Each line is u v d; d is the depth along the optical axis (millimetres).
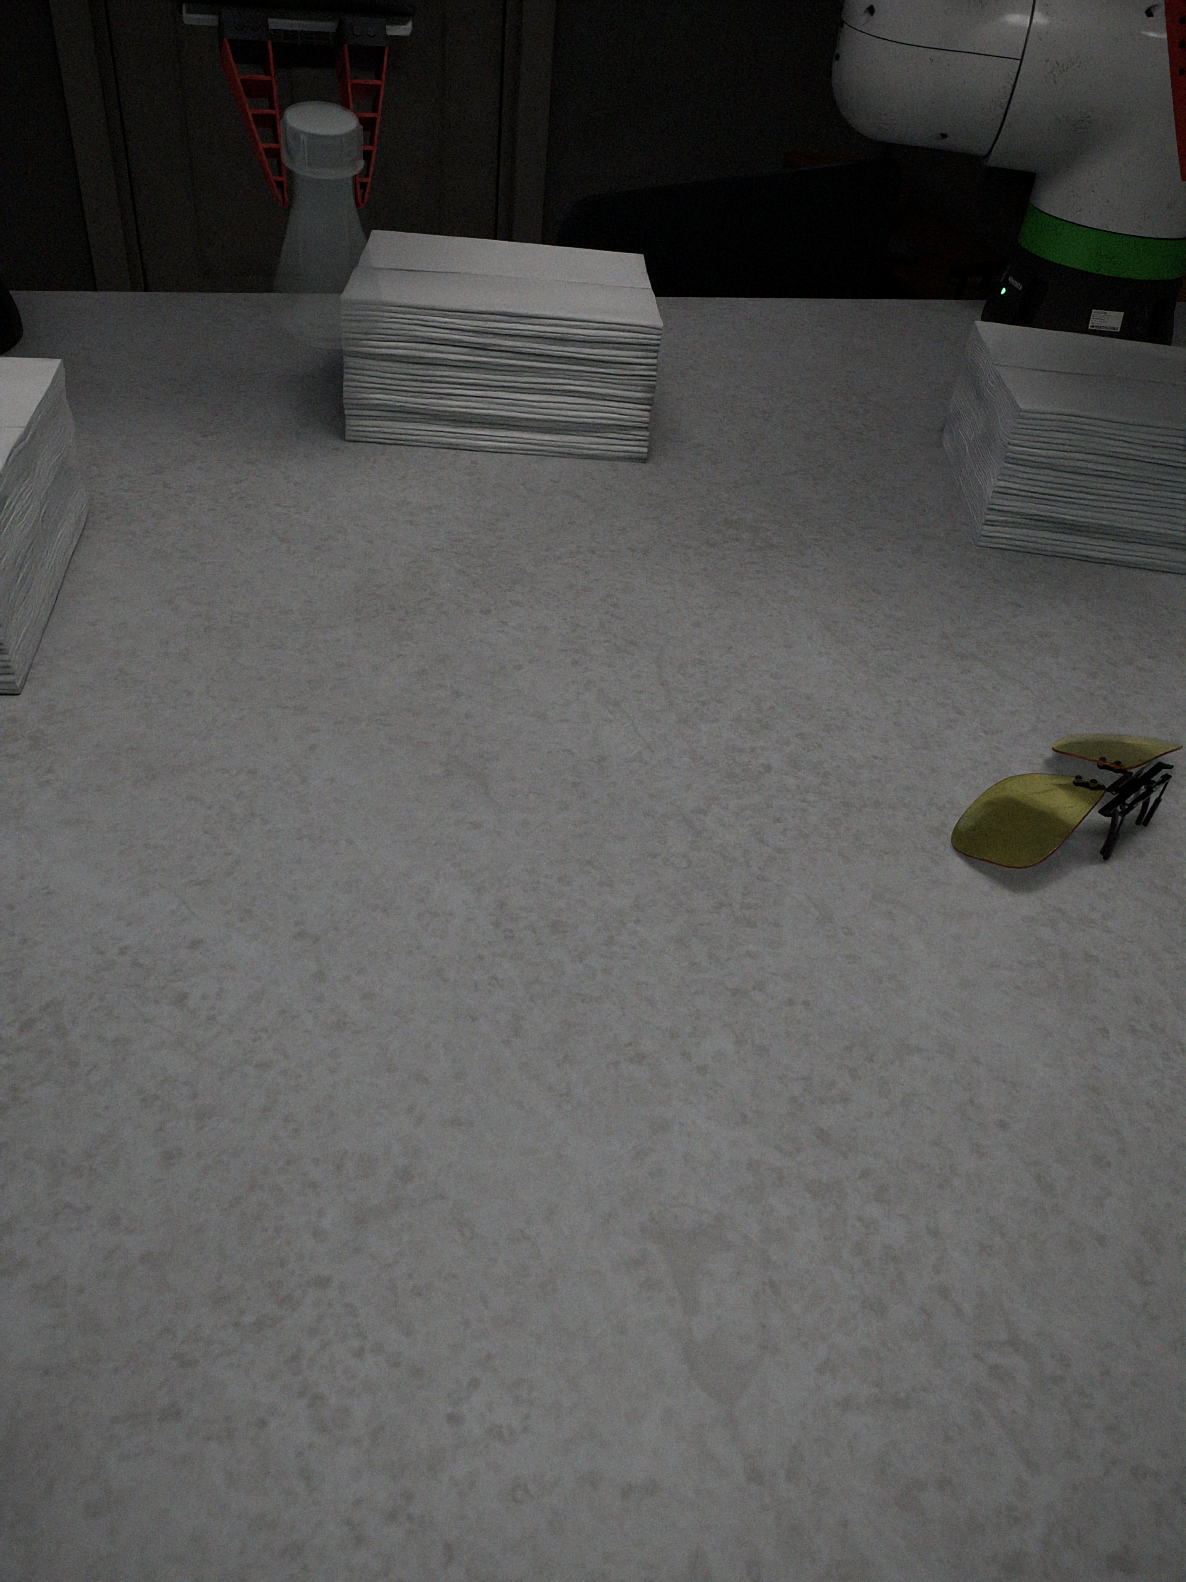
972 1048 383
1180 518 647
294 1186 322
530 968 392
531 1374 290
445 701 503
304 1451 271
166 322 816
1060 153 877
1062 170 893
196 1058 351
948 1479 280
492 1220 320
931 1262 323
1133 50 821
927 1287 318
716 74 2576
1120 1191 347
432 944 395
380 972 384
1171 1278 327
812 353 898
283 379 758
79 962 375
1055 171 899
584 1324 301
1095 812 488
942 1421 291
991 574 644
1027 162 895
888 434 786
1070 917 437
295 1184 323
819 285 2163
